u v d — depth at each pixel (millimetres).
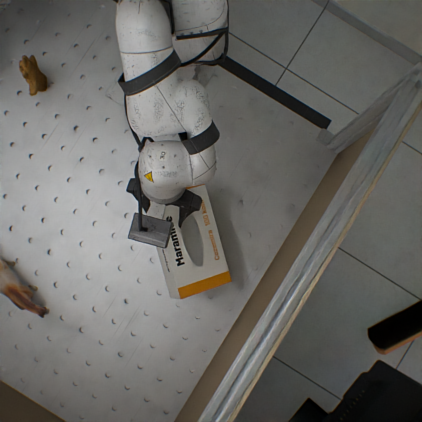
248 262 1476
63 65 1510
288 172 1491
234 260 1476
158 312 1465
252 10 2418
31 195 1476
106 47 1502
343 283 2358
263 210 1484
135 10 933
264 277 1430
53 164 1482
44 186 1478
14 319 1458
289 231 1482
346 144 1377
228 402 873
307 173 1492
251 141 1494
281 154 1494
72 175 1481
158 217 1115
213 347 1462
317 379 2334
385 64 2414
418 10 2072
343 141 1396
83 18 1505
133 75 967
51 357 1454
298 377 2333
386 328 2289
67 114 1490
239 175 1489
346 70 2410
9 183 1477
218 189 1486
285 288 882
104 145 1487
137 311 1464
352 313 2352
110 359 1456
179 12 1011
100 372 1454
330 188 1262
